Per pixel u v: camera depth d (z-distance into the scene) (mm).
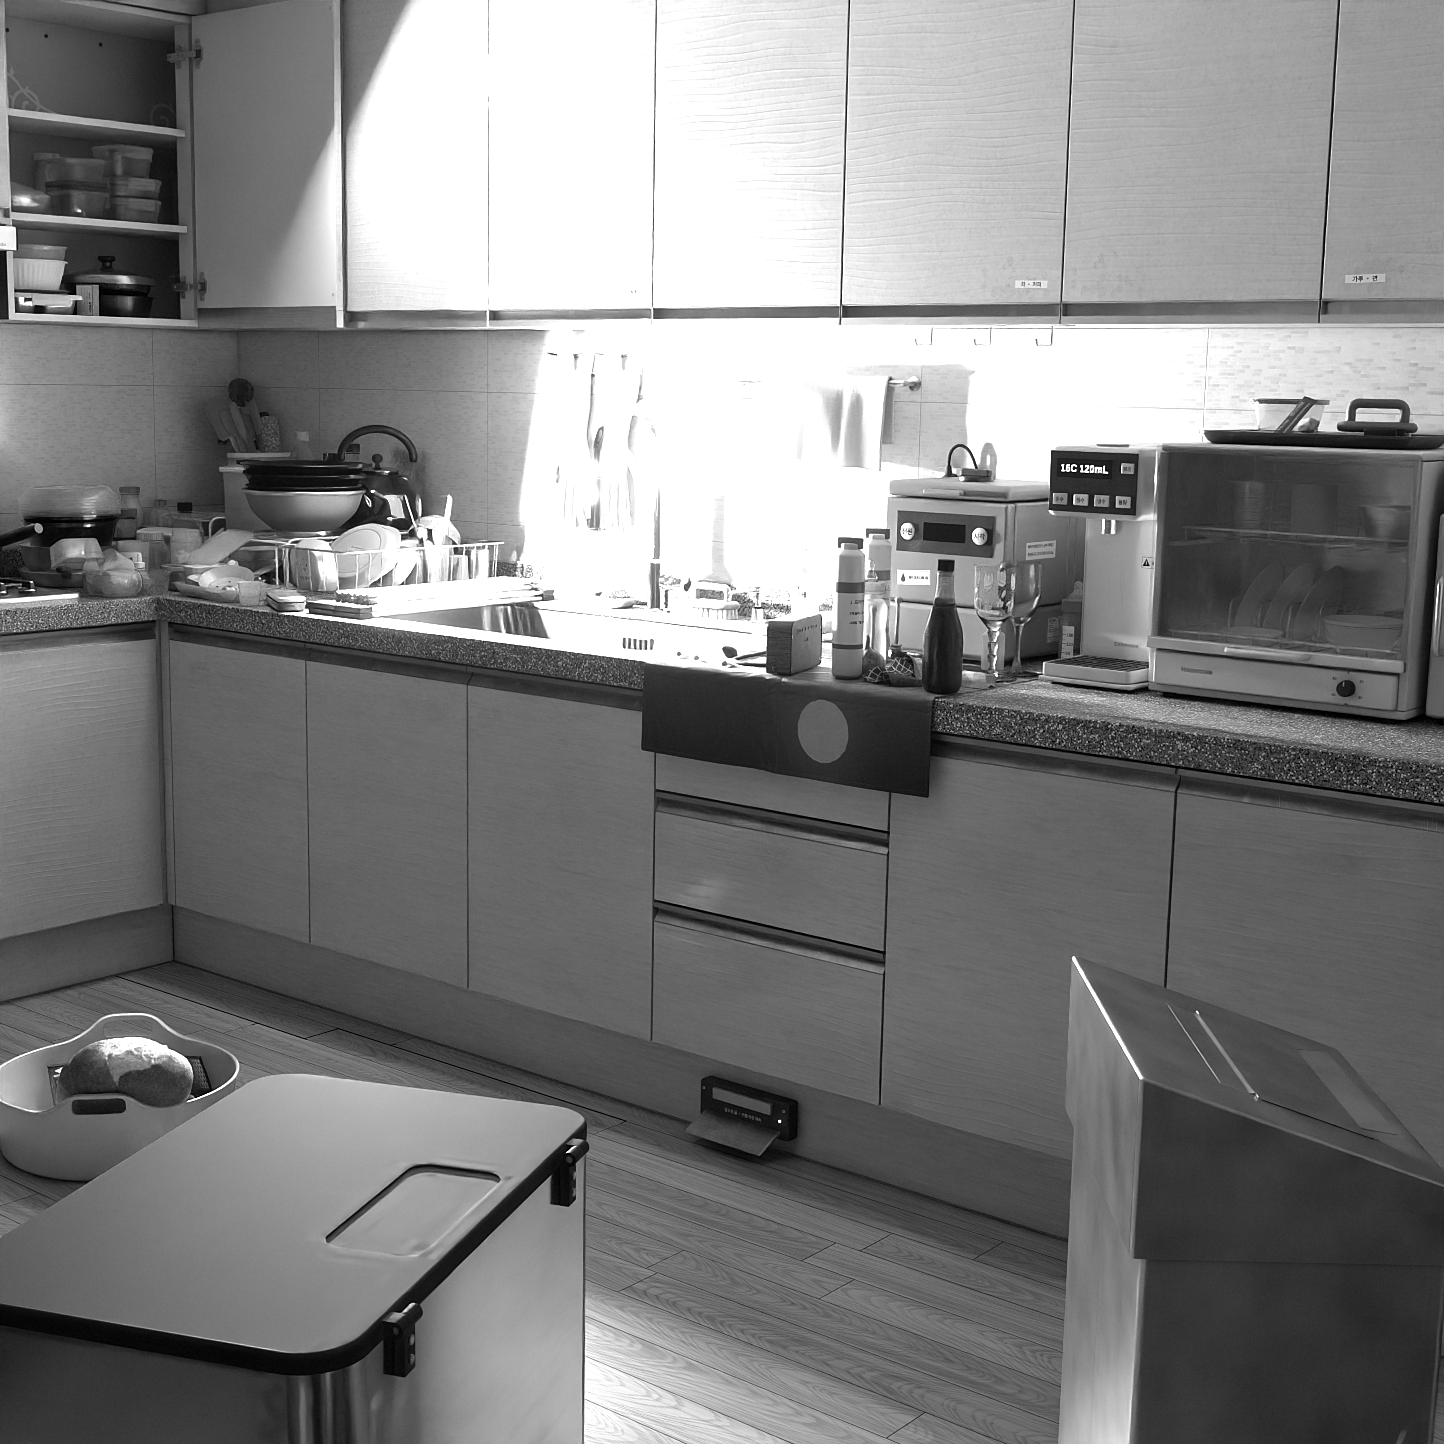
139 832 4525
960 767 3206
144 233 4827
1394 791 2744
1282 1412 1874
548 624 4465
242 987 4517
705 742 3495
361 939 4184
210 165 4697
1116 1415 1952
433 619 4425
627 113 3944
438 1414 1230
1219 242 3207
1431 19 2960
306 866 4271
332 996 4353
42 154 4647
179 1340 1120
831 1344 2884
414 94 4308
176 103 4758
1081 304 3386
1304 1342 1863
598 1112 3785
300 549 4379
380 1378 1147
